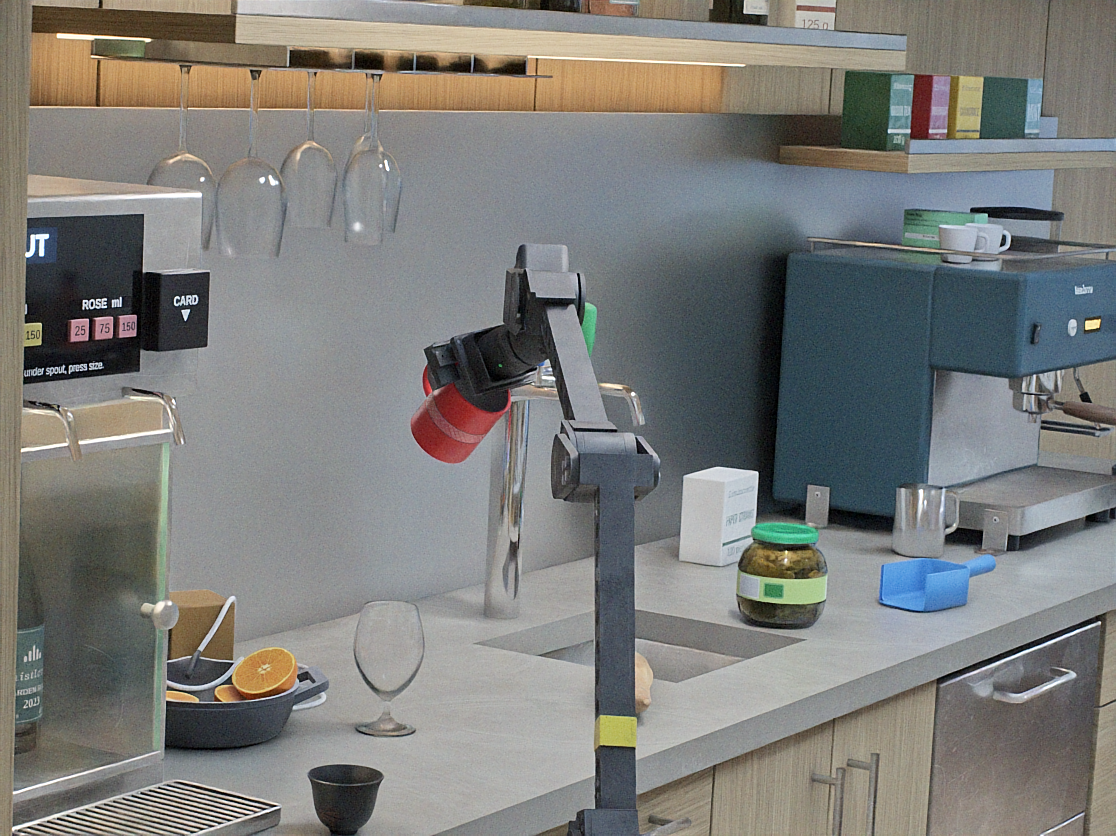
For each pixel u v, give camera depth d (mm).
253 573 3433
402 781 2829
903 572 3905
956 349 4321
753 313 4452
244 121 3316
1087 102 5558
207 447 3329
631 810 2450
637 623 3753
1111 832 4287
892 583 3890
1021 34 5244
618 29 3453
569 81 3931
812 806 3384
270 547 3456
